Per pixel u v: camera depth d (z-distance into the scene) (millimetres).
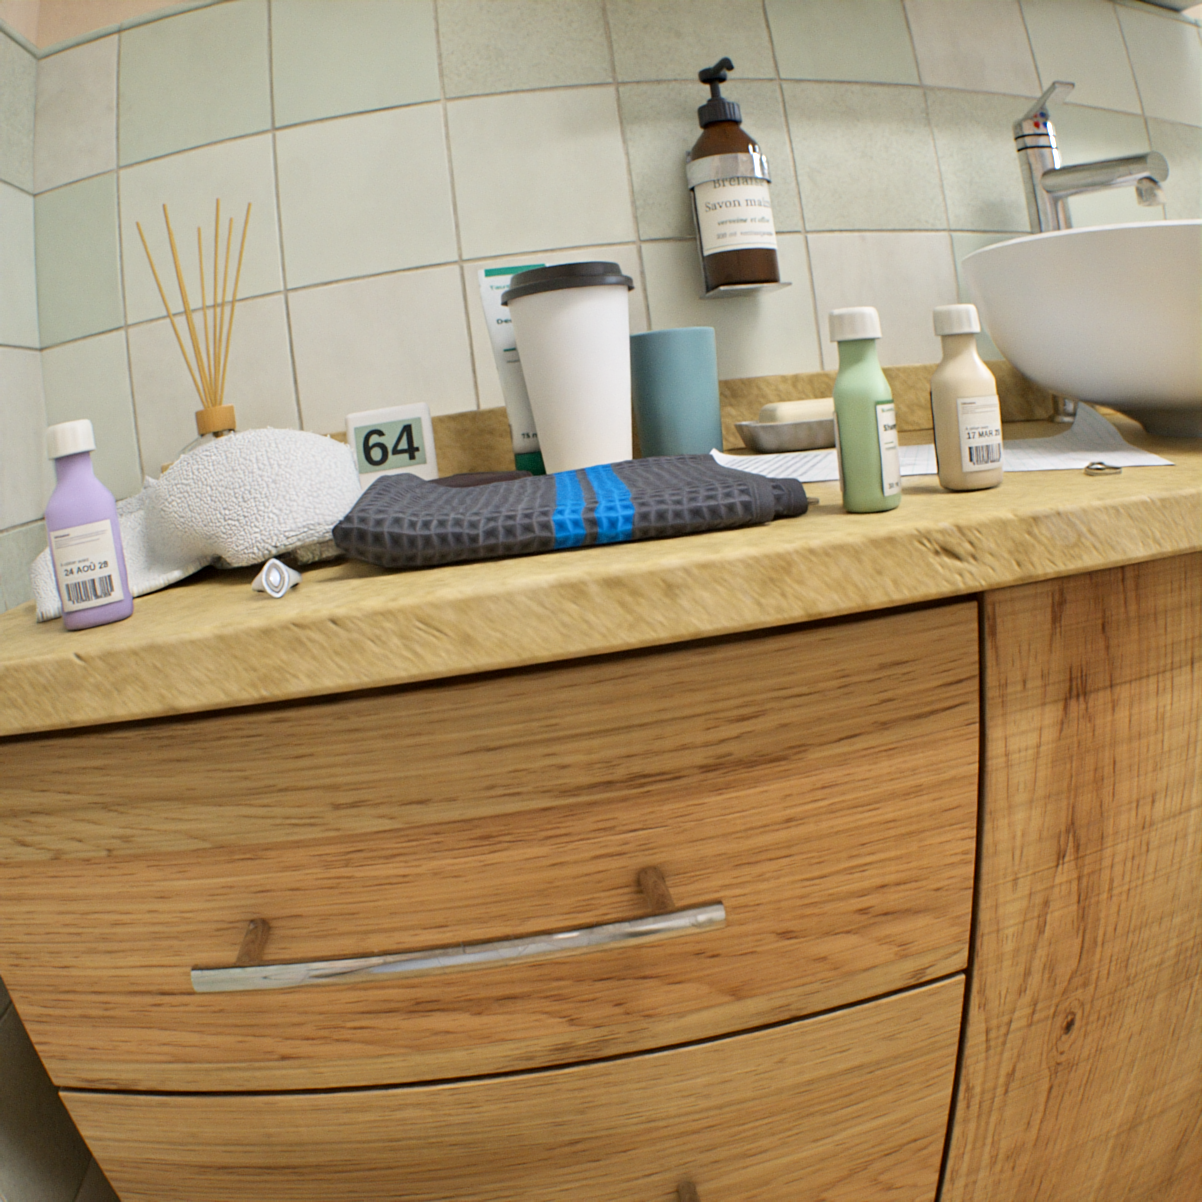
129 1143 362
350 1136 374
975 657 367
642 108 742
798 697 360
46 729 305
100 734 327
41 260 692
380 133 718
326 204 724
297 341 743
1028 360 576
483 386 771
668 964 375
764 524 371
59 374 715
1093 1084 435
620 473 476
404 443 701
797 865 374
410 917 356
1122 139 799
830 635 357
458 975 364
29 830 329
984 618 366
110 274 706
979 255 562
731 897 372
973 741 375
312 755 339
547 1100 382
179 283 609
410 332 754
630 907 367
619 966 372
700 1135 397
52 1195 446
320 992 358
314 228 726
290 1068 363
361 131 715
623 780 356
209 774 335
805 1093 400
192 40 673
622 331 624
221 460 406
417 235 740
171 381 733
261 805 340
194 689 309
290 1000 357
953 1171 432
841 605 334
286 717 335
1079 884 400
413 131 721
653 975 375
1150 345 465
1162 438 562
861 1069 402
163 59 673
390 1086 375
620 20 722
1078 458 479
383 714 340
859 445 361
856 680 362
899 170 780
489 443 761
